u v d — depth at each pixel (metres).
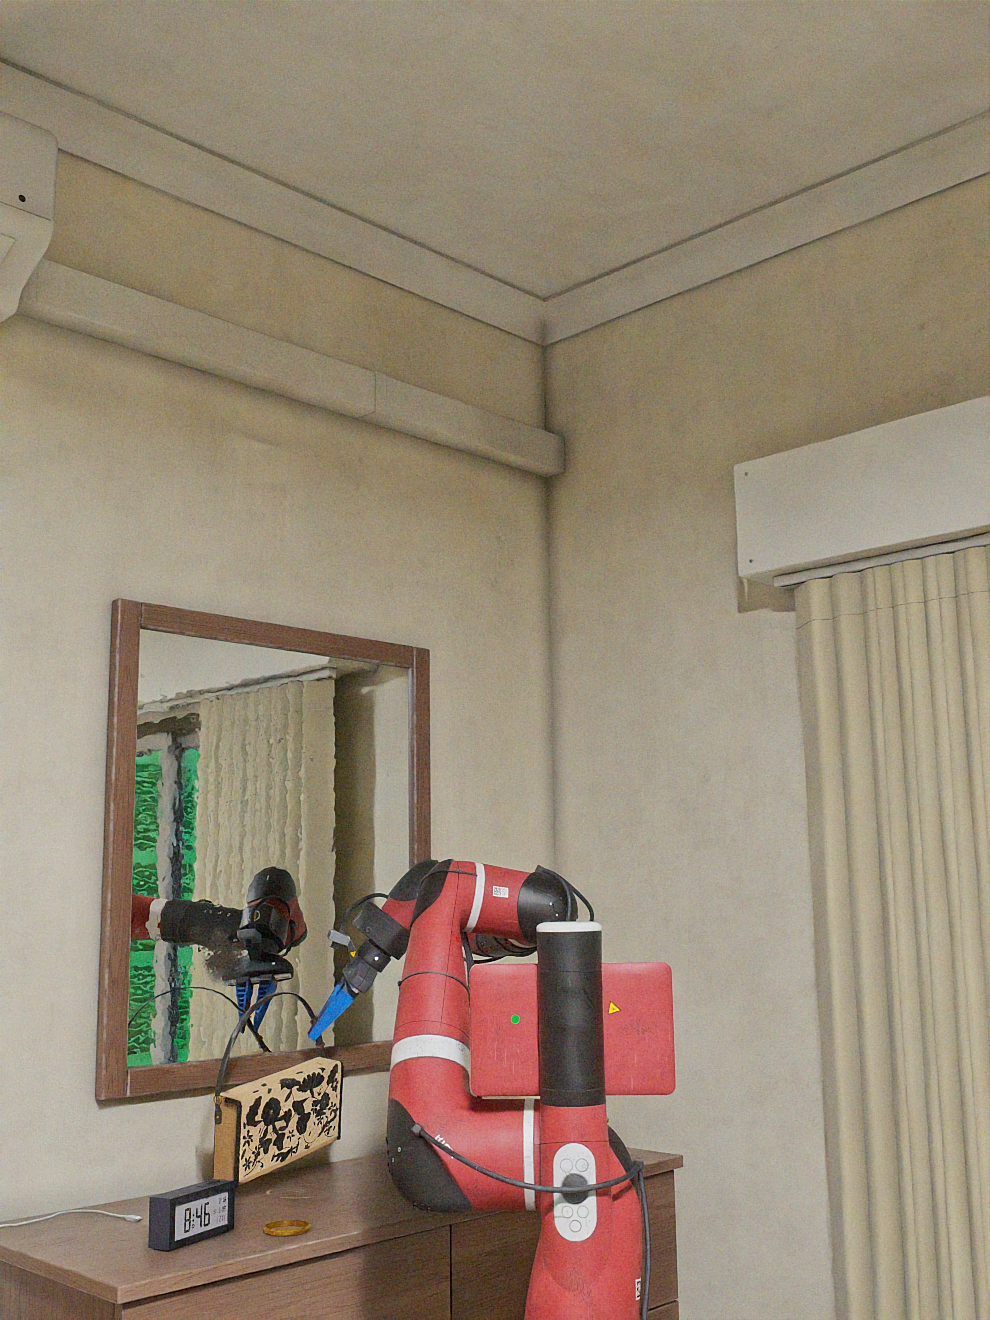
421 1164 1.683
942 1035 2.210
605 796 2.952
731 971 2.675
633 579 2.968
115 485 2.357
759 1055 2.608
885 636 2.376
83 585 2.286
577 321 3.165
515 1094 1.692
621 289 3.060
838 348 2.670
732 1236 2.602
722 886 2.713
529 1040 1.698
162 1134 2.253
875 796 2.373
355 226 2.784
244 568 2.531
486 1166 1.674
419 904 1.966
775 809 2.648
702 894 2.745
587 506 3.088
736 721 2.736
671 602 2.887
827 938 2.389
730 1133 2.633
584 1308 1.568
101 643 2.296
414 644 2.815
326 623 2.654
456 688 2.885
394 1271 1.994
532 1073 1.691
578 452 3.128
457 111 2.399
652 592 2.927
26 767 2.170
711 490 2.848
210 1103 2.326
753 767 2.695
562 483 3.152
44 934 2.153
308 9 2.116
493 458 3.043
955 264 2.512
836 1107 2.332
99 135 2.404
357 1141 2.538
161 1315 1.720
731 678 2.757
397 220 2.782
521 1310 2.165
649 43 2.215
